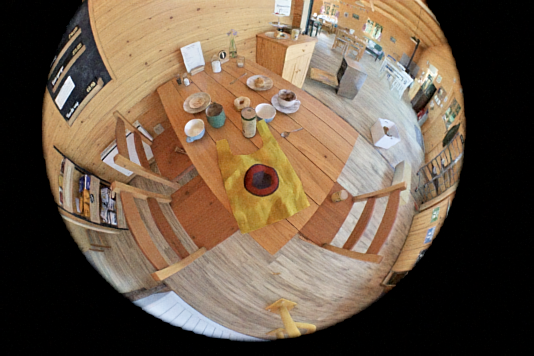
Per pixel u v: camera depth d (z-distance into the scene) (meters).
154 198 0.500
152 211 0.409
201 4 0.627
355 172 1.195
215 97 0.730
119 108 0.648
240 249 0.800
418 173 0.925
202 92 0.729
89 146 0.475
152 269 0.464
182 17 0.616
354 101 1.924
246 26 1.030
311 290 0.450
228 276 0.615
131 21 0.367
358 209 0.938
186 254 0.350
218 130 0.601
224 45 1.039
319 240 0.519
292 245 0.815
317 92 1.970
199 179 0.739
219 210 0.640
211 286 0.513
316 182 0.467
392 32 2.796
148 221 0.818
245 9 0.878
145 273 0.379
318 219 0.601
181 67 0.897
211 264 0.680
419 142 1.380
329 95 1.951
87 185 0.361
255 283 0.576
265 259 0.742
